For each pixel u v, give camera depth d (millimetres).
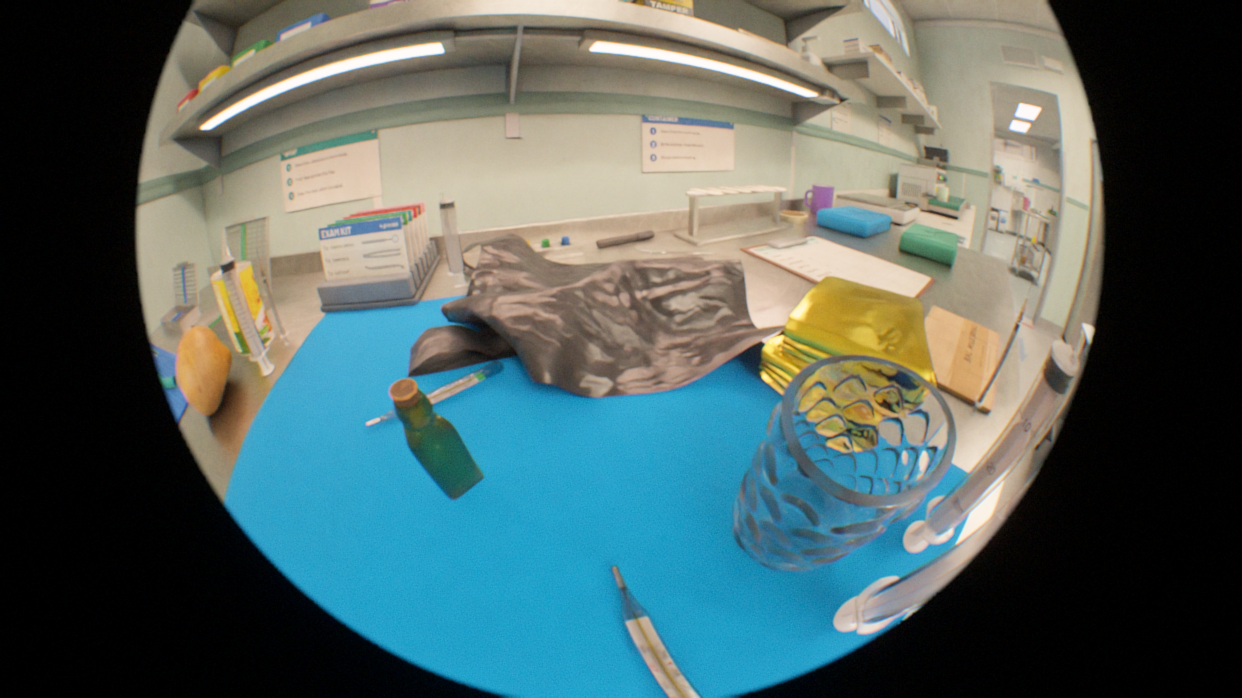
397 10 245
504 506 106
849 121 1061
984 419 64
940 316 214
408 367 208
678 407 189
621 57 549
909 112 1282
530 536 90
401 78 462
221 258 270
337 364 185
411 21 259
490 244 397
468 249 415
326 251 284
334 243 290
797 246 527
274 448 61
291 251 410
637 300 294
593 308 247
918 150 1716
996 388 78
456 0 275
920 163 1707
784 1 662
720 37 433
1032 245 1142
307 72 232
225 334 114
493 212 609
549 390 208
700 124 753
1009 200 2855
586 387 200
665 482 127
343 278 298
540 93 584
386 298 309
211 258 239
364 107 441
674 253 528
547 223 586
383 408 155
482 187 588
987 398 76
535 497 116
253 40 204
